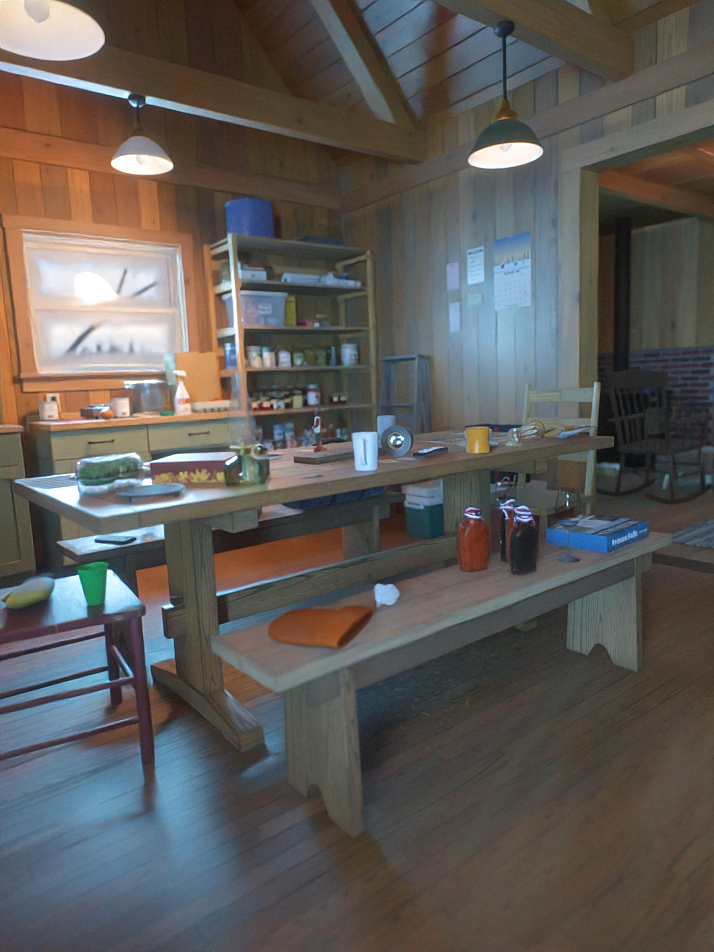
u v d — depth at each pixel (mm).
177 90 3352
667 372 7041
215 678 2056
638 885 1319
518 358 4066
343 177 5162
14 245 3821
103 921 1290
